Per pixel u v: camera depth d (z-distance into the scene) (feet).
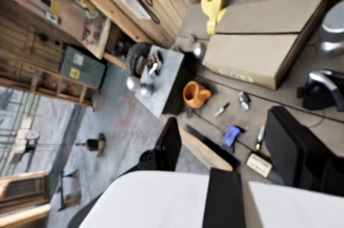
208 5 2.016
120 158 9.026
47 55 12.348
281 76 1.368
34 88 12.050
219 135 1.808
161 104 1.915
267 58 1.279
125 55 9.313
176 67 1.822
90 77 12.910
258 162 1.366
